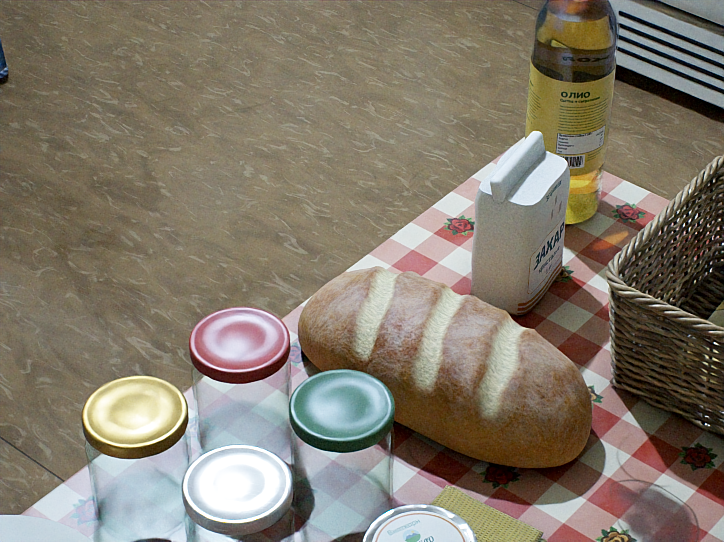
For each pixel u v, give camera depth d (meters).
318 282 2.799
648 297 1.426
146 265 2.833
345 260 2.843
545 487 1.435
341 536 1.393
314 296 1.544
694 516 1.409
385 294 1.502
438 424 1.443
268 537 1.391
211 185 3.004
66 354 2.664
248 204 2.962
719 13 2.974
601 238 1.695
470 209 1.731
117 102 3.205
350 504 1.420
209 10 3.463
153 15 3.448
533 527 1.388
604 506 1.418
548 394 1.426
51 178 3.020
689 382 1.526
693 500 1.423
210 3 3.484
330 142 3.105
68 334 2.700
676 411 1.487
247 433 1.484
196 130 3.135
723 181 1.593
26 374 2.628
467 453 1.448
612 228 1.707
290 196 2.980
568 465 1.454
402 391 1.449
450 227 1.708
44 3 3.484
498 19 3.437
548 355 1.451
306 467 1.452
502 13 3.455
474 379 1.423
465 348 1.439
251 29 3.406
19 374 2.628
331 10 3.464
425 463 1.456
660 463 1.456
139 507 1.417
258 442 1.475
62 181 3.013
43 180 3.016
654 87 3.246
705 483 1.438
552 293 1.629
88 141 3.108
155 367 2.641
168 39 3.377
